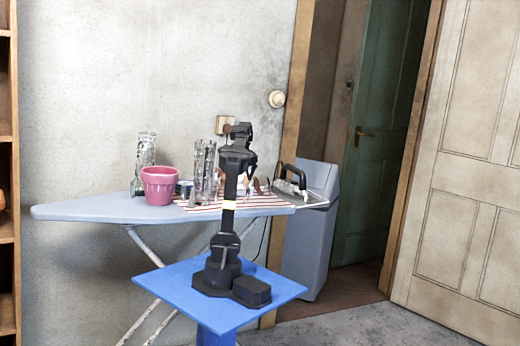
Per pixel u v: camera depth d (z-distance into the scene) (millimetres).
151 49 1956
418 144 2894
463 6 2580
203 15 2022
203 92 2114
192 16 2001
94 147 1952
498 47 2495
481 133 2600
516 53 2431
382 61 3219
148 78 1982
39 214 1616
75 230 2005
